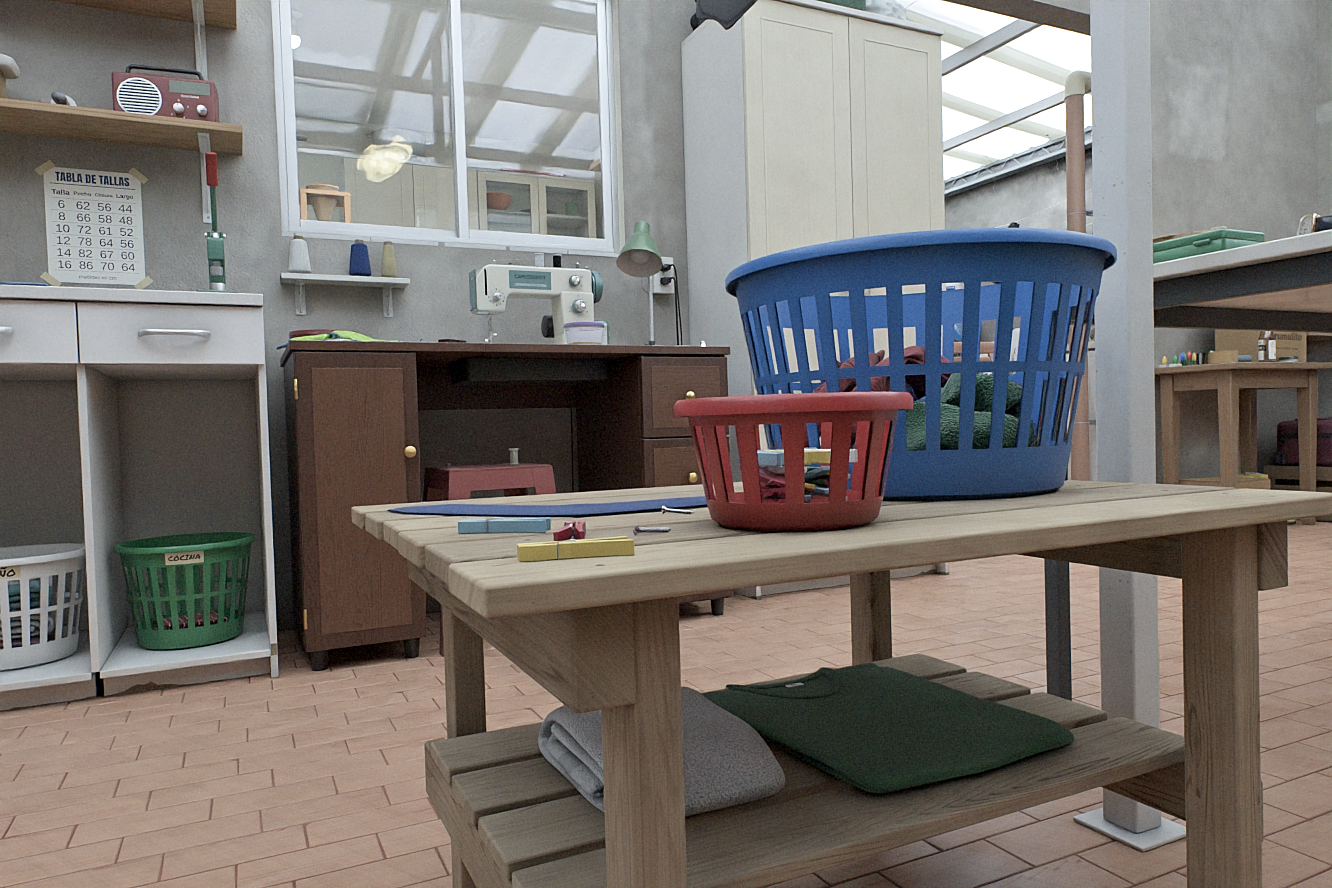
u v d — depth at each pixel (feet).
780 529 2.104
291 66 8.284
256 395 7.420
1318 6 15.054
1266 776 4.220
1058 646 4.923
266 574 6.622
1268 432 14.655
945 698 3.265
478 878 2.544
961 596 8.664
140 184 7.536
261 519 7.604
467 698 3.229
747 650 6.842
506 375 7.599
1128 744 2.882
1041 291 2.682
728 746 2.589
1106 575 3.706
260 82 7.939
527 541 2.082
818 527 2.092
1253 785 2.608
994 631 7.213
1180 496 2.702
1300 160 14.961
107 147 7.437
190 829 3.995
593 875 2.139
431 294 8.626
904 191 9.476
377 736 5.146
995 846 3.614
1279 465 14.278
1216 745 2.627
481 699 3.252
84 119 6.891
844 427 2.041
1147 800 2.983
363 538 6.643
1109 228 3.630
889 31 9.360
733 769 2.519
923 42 9.566
